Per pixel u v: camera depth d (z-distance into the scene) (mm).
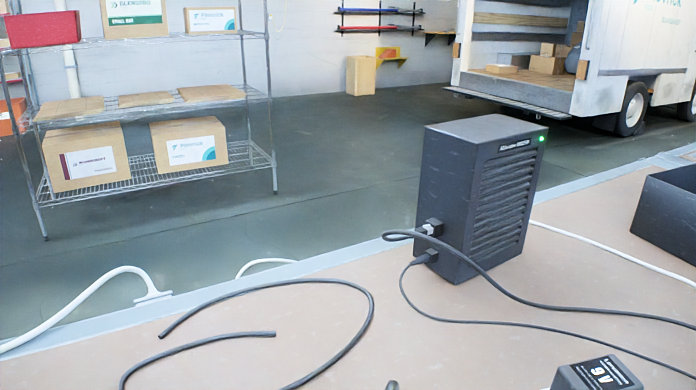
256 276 575
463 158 494
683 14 4286
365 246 652
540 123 5029
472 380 413
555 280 571
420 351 450
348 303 523
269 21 5796
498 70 5046
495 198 532
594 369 336
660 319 468
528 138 526
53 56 4645
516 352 447
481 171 494
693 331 463
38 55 4557
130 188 3036
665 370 411
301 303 522
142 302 553
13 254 2165
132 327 473
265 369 424
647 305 514
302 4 5936
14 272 2010
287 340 463
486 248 569
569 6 5933
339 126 4733
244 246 2318
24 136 4327
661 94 4612
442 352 449
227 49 5656
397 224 2581
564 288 553
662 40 4208
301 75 6331
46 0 4393
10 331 1619
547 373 418
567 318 497
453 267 549
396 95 6507
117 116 5098
